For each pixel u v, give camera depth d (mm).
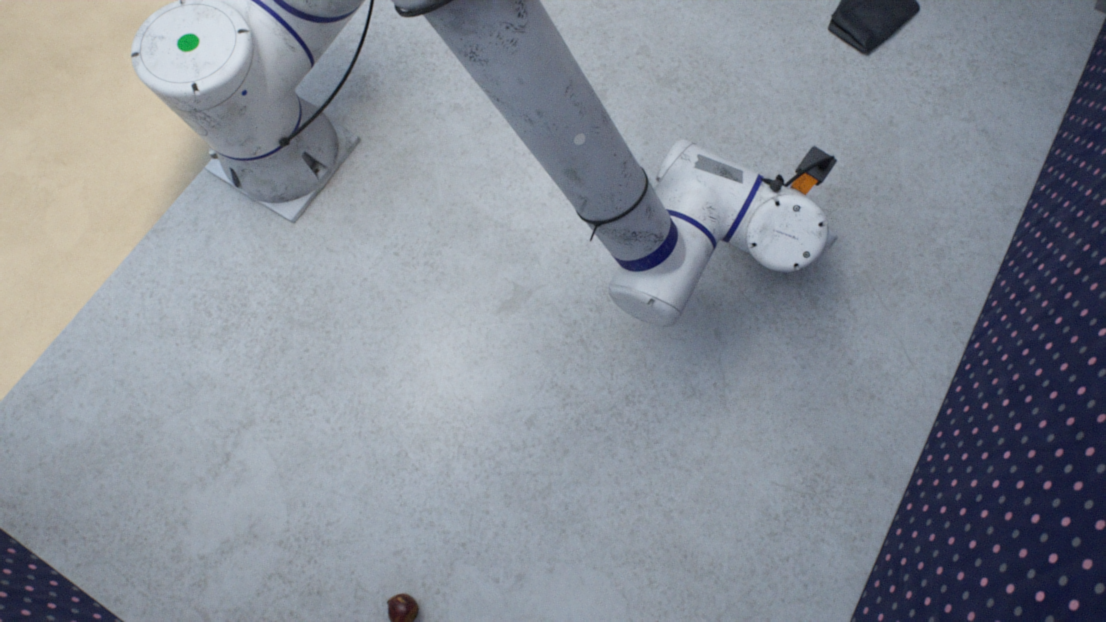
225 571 893
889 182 1088
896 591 824
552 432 956
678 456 948
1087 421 673
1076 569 584
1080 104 1097
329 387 971
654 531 917
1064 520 629
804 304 1021
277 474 933
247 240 1040
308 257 1033
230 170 996
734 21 1182
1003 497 731
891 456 953
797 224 752
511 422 960
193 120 842
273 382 972
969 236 1060
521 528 915
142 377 972
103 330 993
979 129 1121
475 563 901
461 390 973
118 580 888
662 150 1100
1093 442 649
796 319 1013
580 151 578
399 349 990
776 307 1019
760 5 1193
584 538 913
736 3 1194
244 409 960
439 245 1042
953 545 767
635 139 1105
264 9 837
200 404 961
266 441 946
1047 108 1136
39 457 935
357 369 980
